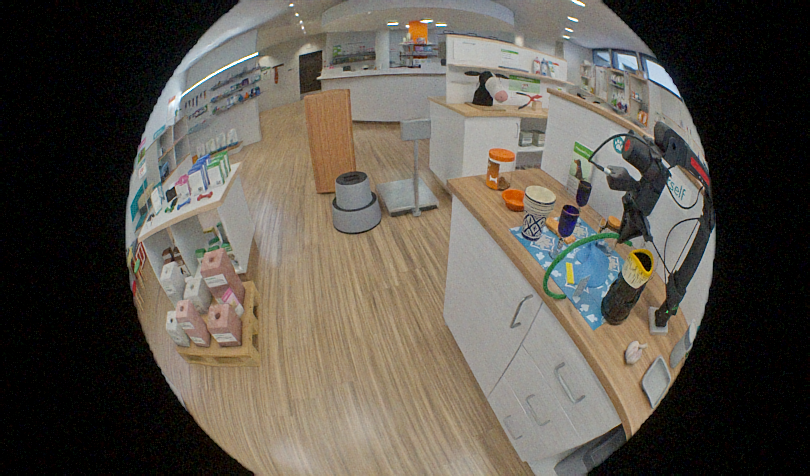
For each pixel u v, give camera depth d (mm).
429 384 1261
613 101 4300
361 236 2236
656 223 590
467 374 1302
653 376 314
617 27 1636
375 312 1644
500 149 948
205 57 2775
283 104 8707
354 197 2138
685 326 374
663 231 559
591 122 782
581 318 520
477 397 1183
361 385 1243
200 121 3816
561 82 2397
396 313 1641
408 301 1717
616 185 364
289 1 2219
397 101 4464
